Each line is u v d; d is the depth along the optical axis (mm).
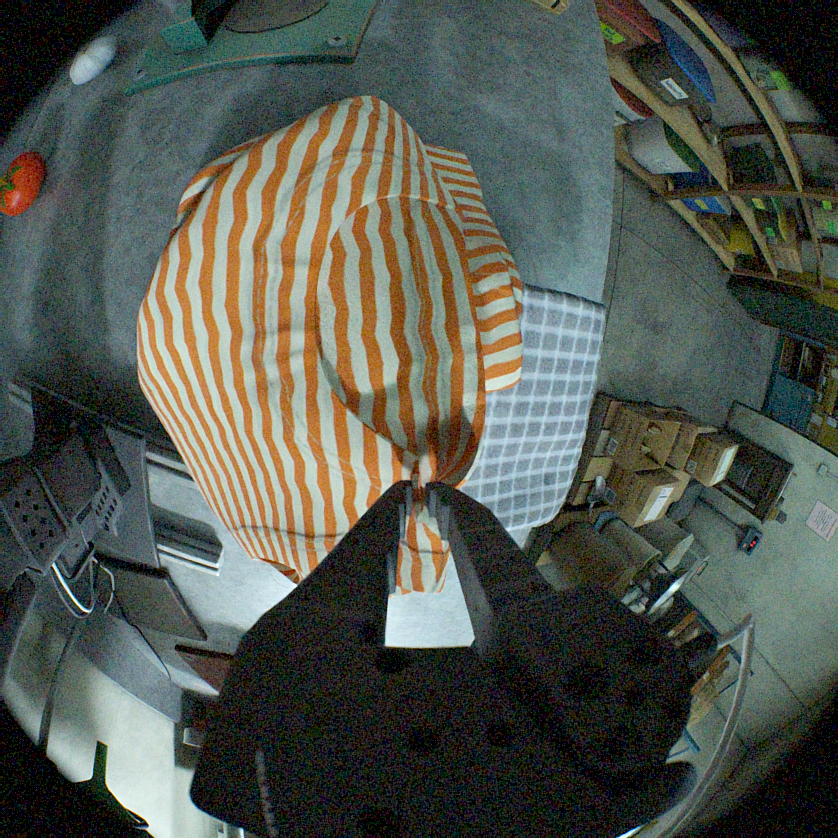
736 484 1657
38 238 65
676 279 1198
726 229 949
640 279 1144
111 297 118
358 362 99
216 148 104
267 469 114
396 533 75
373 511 77
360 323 97
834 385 1739
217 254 76
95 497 121
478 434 106
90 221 88
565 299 123
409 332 101
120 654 198
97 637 167
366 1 59
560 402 144
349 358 99
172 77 56
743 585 1417
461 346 105
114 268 111
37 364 103
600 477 1415
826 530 673
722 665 1126
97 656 148
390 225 98
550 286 190
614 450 1268
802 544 902
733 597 1481
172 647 256
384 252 97
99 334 123
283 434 103
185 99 75
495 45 99
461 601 311
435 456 123
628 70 316
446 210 113
